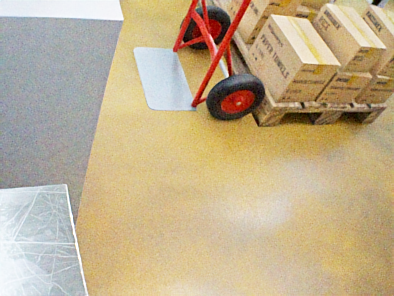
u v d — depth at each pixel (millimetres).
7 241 264
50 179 777
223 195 1477
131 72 1692
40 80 552
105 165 1378
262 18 1749
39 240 274
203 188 1465
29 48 498
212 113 1633
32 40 489
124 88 1623
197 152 1556
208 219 1393
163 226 1317
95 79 587
